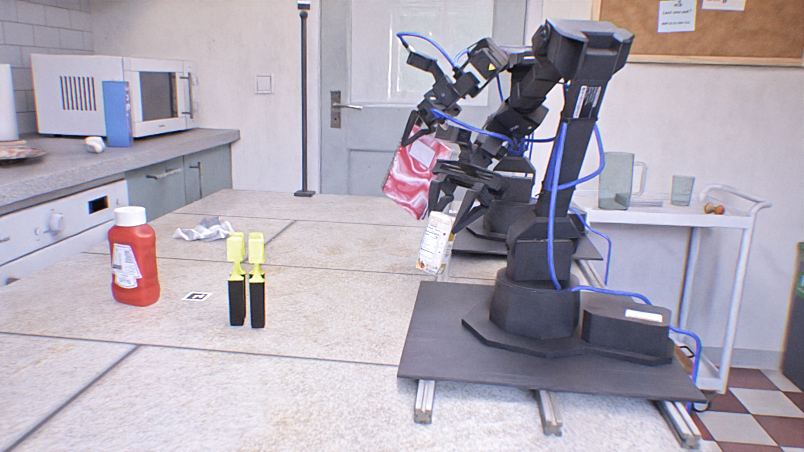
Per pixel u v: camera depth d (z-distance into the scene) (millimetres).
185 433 691
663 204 2278
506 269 936
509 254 904
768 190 2406
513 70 1419
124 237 1025
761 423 2151
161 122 2167
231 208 1838
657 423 739
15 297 1082
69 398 757
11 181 1267
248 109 2543
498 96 2443
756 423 2150
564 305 881
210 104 2554
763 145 2368
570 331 895
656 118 2385
